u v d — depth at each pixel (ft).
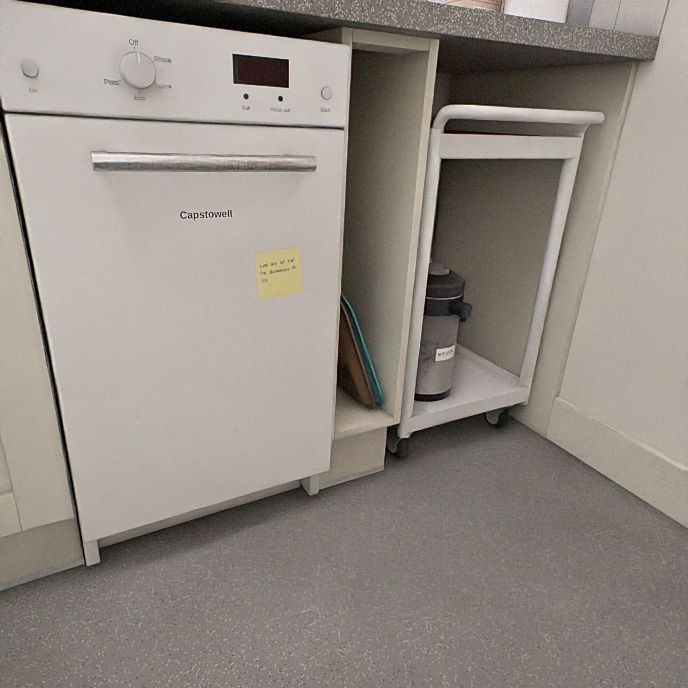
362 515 3.630
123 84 2.166
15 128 2.062
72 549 3.098
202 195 2.473
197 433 2.914
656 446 3.840
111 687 2.513
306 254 2.838
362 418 3.725
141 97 2.211
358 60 3.479
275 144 2.550
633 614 3.019
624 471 4.025
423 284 3.501
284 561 3.231
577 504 3.851
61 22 2.009
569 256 4.147
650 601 3.108
